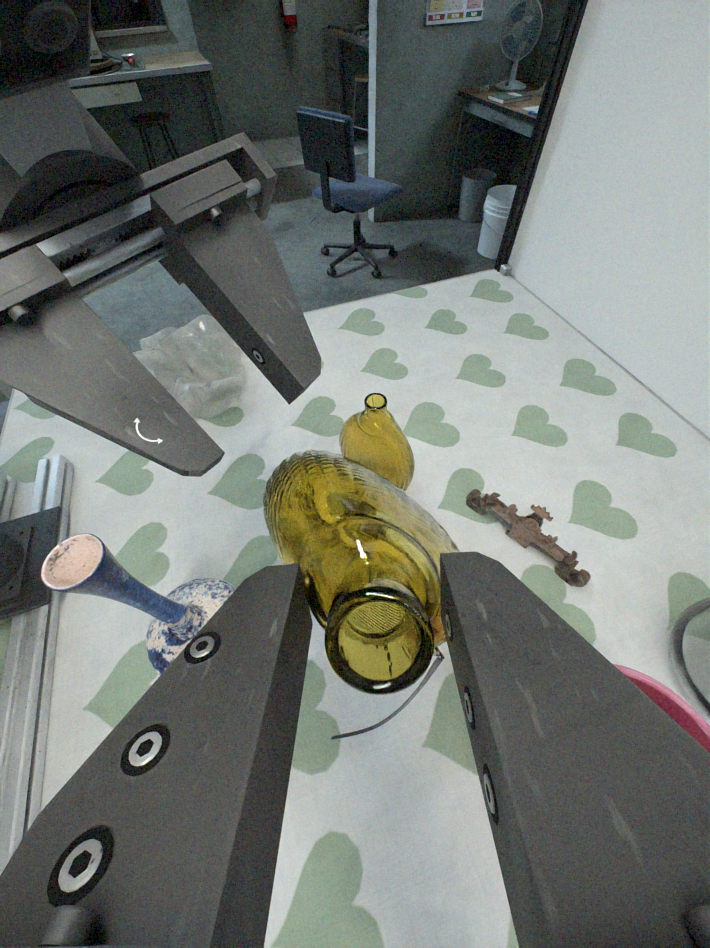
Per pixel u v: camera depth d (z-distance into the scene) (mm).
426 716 360
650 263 549
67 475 528
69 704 375
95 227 126
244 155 152
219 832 54
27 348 114
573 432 559
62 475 516
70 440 582
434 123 2698
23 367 113
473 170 2925
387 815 320
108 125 3164
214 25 3730
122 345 124
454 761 339
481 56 2500
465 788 328
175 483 528
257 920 58
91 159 115
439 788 329
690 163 469
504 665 72
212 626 90
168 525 490
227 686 75
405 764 339
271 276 148
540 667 71
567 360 654
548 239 705
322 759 343
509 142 2919
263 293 146
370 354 681
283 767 77
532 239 740
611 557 446
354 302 781
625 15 486
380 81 2404
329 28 3929
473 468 527
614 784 54
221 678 77
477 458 537
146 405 125
